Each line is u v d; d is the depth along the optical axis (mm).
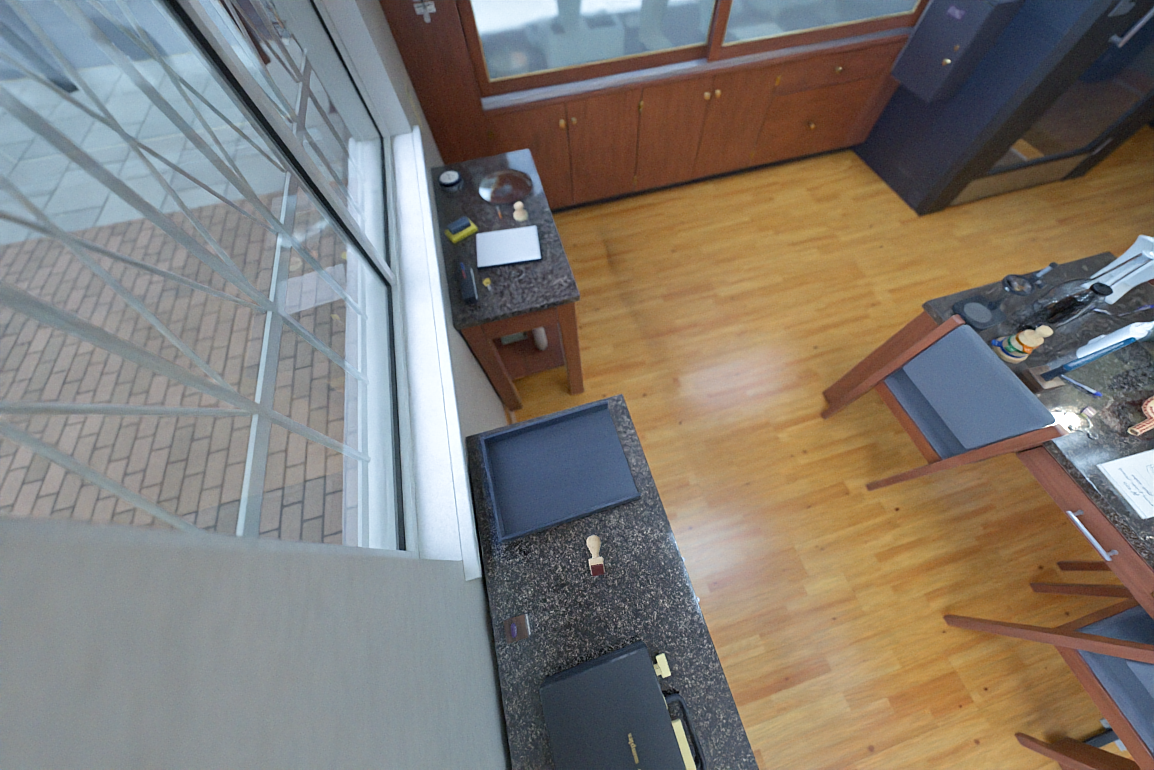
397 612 474
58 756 173
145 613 220
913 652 1446
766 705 1383
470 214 1461
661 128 2241
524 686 707
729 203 2637
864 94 2428
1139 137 2873
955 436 1342
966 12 1891
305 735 301
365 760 356
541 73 1877
